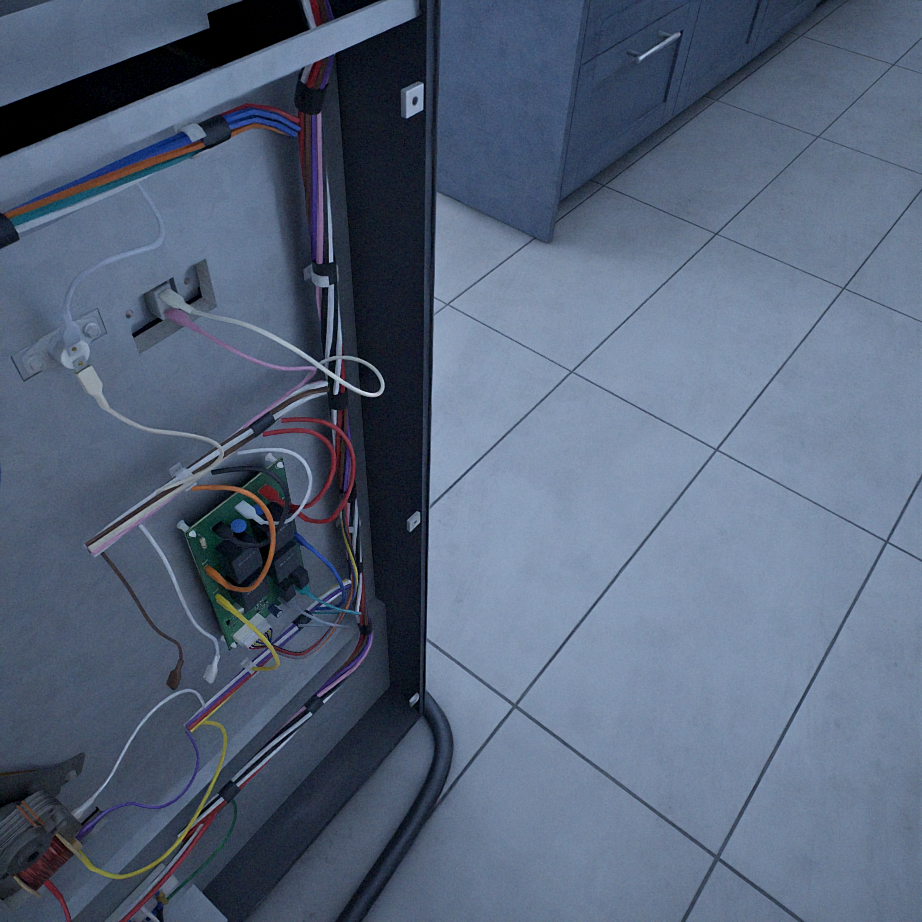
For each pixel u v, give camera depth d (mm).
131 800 691
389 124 457
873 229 1884
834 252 1817
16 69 296
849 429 1457
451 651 1139
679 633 1173
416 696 976
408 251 512
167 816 739
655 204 1914
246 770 782
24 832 524
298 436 613
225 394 521
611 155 1816
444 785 1018
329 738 968
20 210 331
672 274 1738
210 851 849
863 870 974
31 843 525
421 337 547
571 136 1618
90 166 366
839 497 1352
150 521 525
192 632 633
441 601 1190
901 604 1221
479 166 1778
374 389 638
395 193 487
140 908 694
